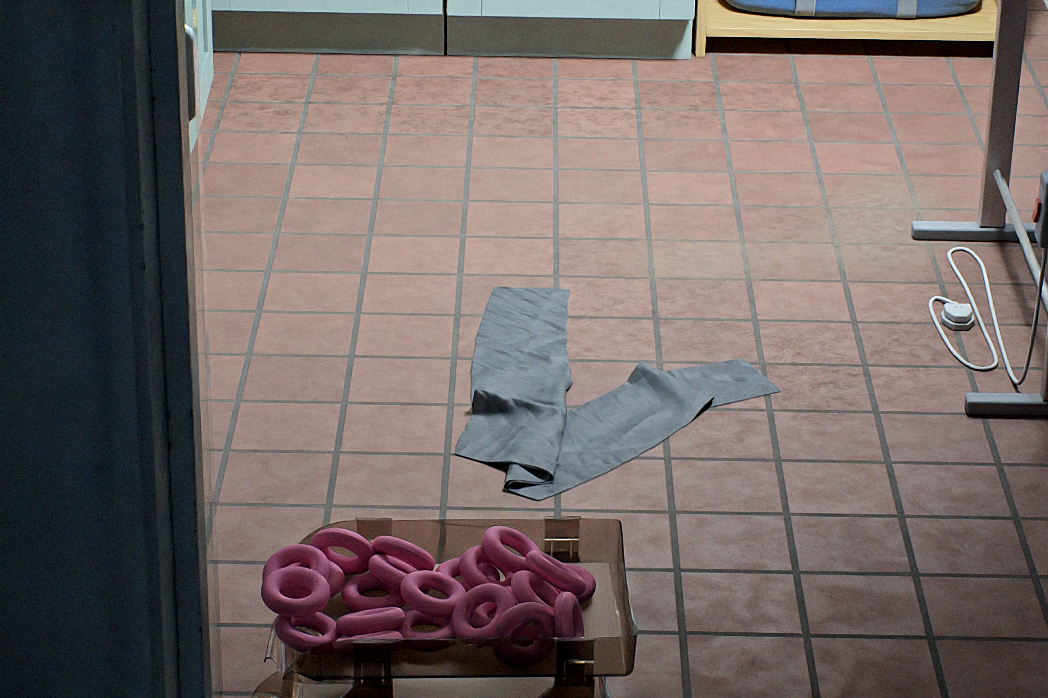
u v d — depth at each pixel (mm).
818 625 3322
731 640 3288
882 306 4177
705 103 4977
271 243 4362
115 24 1093
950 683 3208
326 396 3868
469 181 4615
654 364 3979
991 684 3208
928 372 3969
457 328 4081
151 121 1158
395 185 4594
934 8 5228
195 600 1266
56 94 1101
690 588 3398
